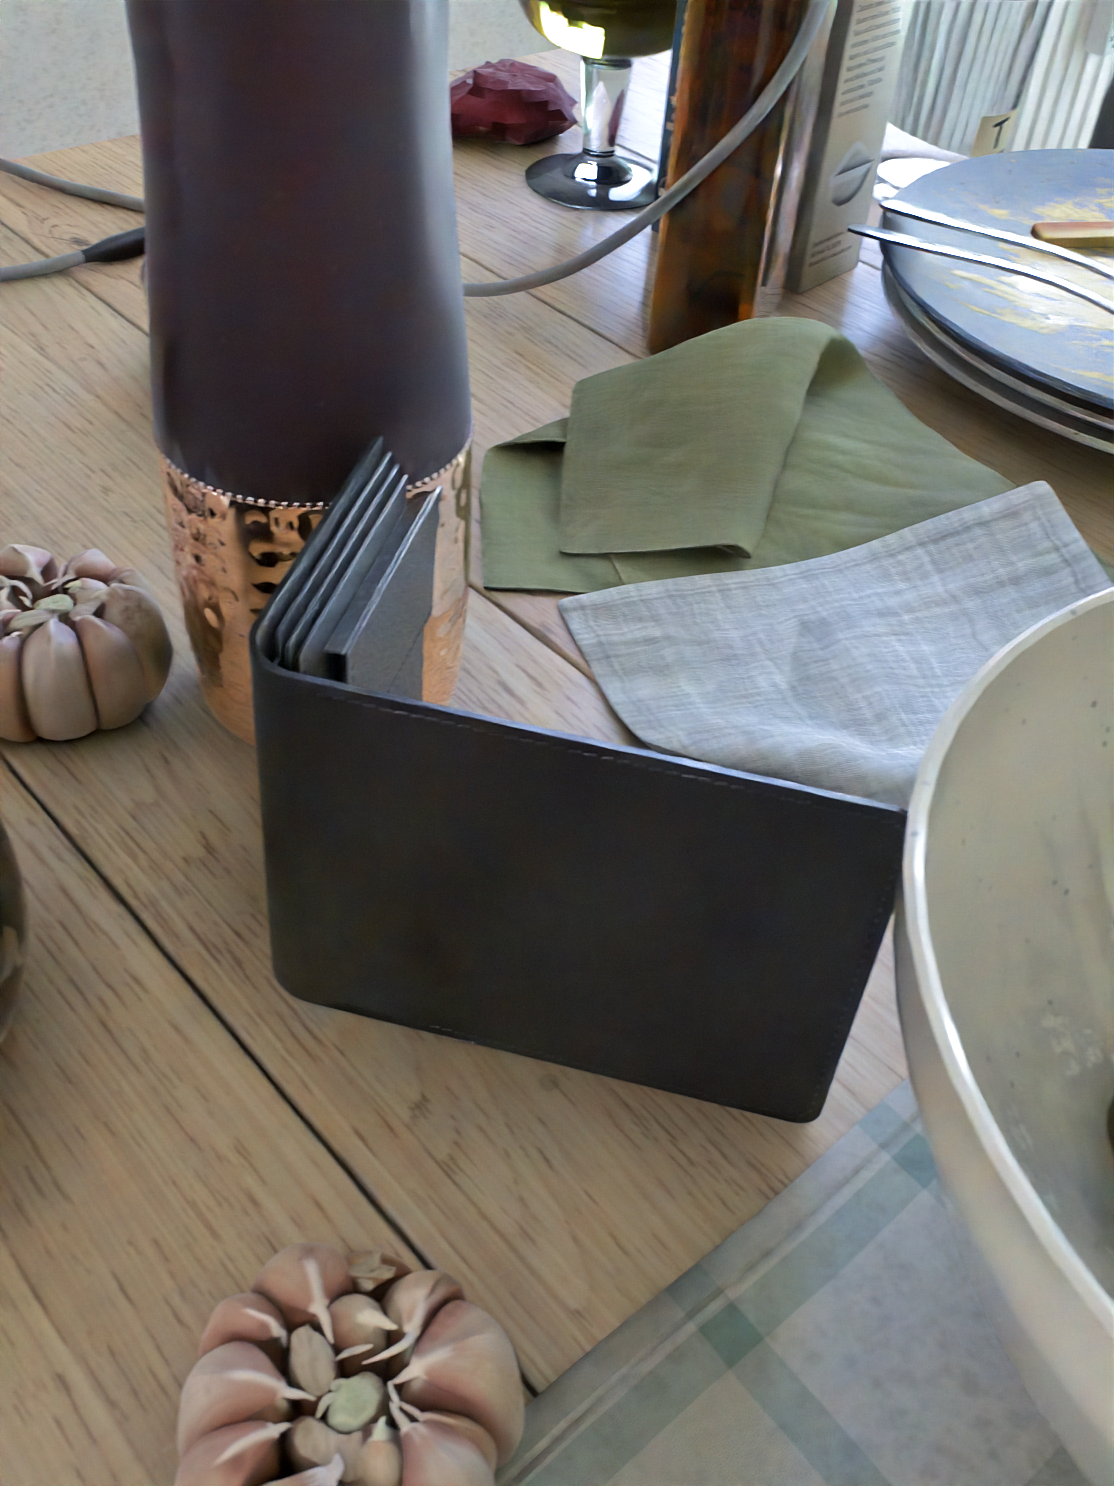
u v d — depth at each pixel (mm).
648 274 647
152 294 334
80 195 663
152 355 345
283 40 283
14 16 949
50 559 408
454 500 368
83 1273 289
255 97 290
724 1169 316
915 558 478
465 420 363
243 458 338
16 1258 291
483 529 488
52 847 372
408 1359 256
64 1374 274
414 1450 236
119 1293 287
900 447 510
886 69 602
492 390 561
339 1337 252
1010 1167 198
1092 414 513
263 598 362
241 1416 239
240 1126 316
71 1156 308
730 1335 287
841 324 623
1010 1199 196
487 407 551
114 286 603
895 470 502
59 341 565
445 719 272
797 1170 317
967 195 647
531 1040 329
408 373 335
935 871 273
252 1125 317
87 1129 313
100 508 484
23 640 389
